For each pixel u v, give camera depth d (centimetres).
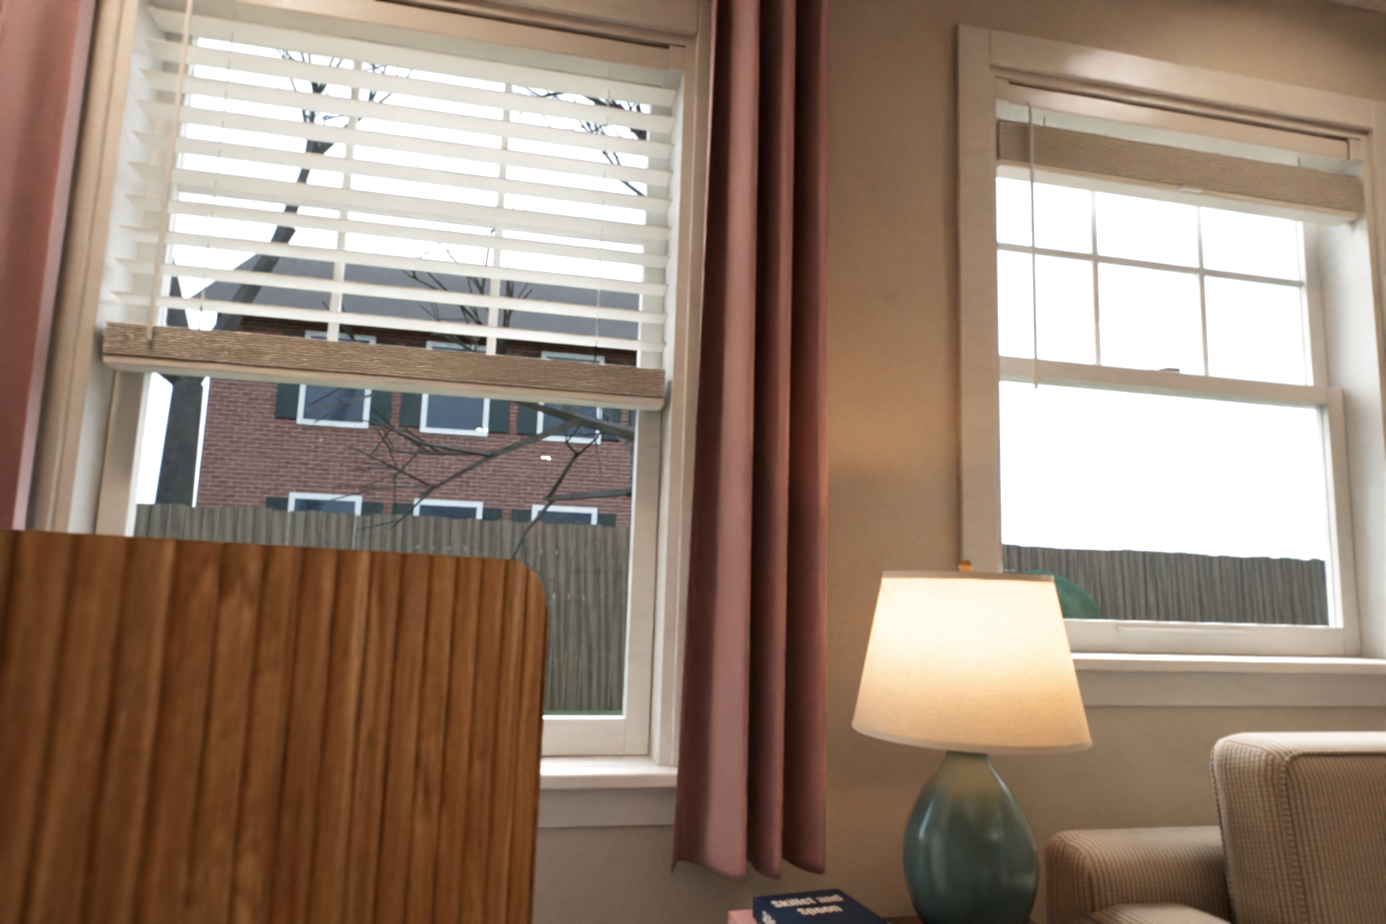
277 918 60.9
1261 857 129.1
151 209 150.5
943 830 119.4
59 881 49.9
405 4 160.7
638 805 148.5
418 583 72.7
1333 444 202.7
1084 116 190.1
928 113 180.3
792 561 151.7
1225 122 198.1
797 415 154.0
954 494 170.5
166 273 149.4
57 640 50.5
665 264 168.3
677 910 149.0
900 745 161.5
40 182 134.5
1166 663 169.1
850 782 158.5
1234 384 198.8
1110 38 193.0
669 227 165.3
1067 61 187.7
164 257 156.1
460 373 153.5
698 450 154.6
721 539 146.6
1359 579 198.7
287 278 149.9
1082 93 190.5
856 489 166.1
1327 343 210.2
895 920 134.0
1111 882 134.6
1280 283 211.5
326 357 149.0
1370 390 199.0
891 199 175.8
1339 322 207.5
